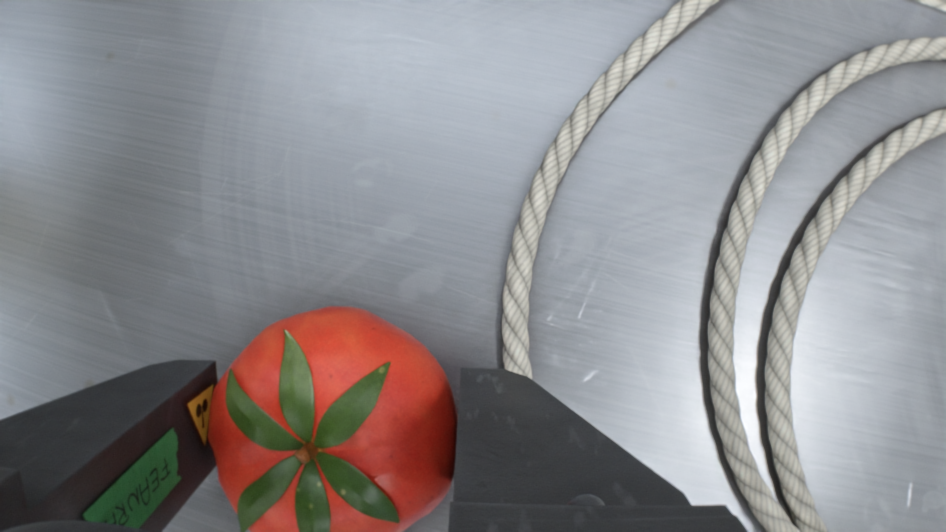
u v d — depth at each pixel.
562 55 0.177
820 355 0.163
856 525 0.156
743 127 0.172
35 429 0.102
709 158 0.171
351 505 0.122
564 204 0.171
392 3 0.182
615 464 0.099
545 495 0.089
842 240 0.166
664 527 0.068
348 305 0.171
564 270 0.169
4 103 0.185
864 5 0.175
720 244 0.168
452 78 0.178
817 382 0.162
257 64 0.181
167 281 0.174
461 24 0.180
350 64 0.180
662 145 0.172
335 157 0.176
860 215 0.167
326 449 0.126
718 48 0.175
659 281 0.167
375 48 0.180
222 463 0.130
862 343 0.162
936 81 0.171
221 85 0.181
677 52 0.175
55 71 0.186
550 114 0.175
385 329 0.136
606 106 0.170
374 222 0.173
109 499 0.097
